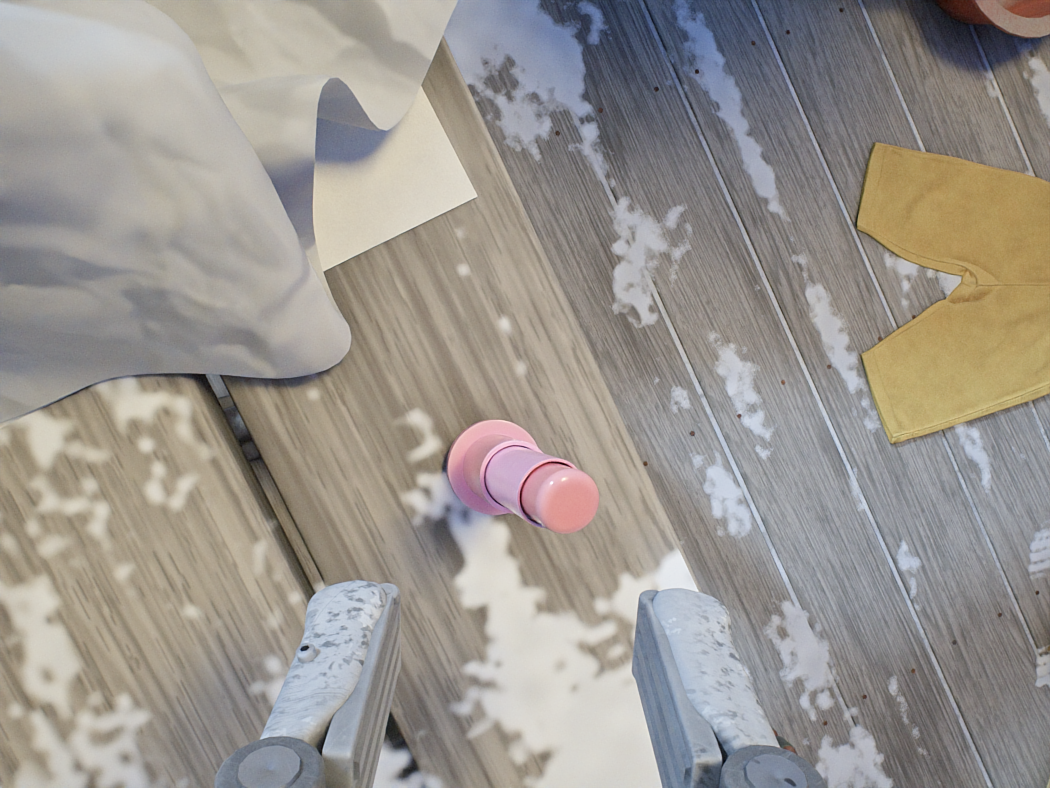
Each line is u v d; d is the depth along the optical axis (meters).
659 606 0.127
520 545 0.218
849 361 1.094
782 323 1.080
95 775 0.198
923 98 1.120
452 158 0.215
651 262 1.043
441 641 0.214
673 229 1.049
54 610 0.196
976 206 1.127
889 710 1.101
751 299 1.069
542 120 1.018
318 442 0.208
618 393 1.034
